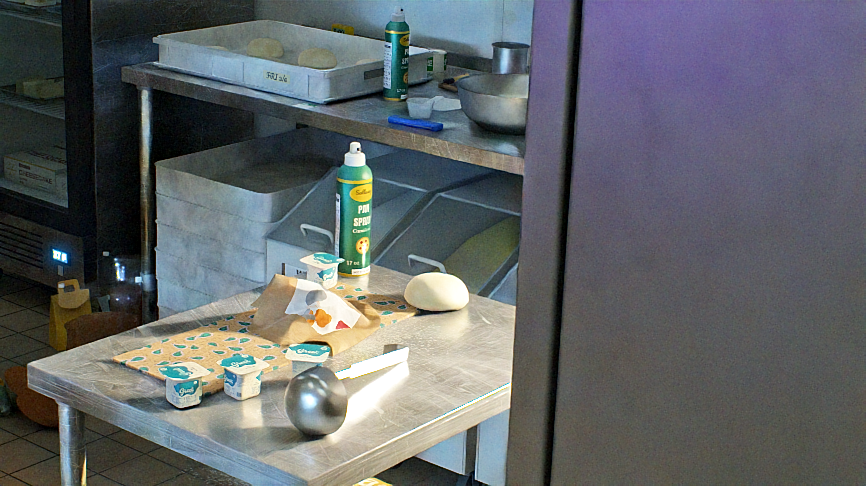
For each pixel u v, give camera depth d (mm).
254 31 4757
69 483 2496
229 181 4599
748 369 727
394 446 2239
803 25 673
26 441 4173
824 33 668
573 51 753
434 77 4493
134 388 2373
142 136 4522
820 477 715
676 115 722
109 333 4626
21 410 4221
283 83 4169
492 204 3987
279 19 5110
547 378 804
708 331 736
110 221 4859
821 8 666
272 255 4111
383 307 2742
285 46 4755
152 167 4561
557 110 763
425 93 4281
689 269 736
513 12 4519
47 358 2474
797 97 682
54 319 4800
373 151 4785
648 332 758
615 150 747
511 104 3764
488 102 3781
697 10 704
